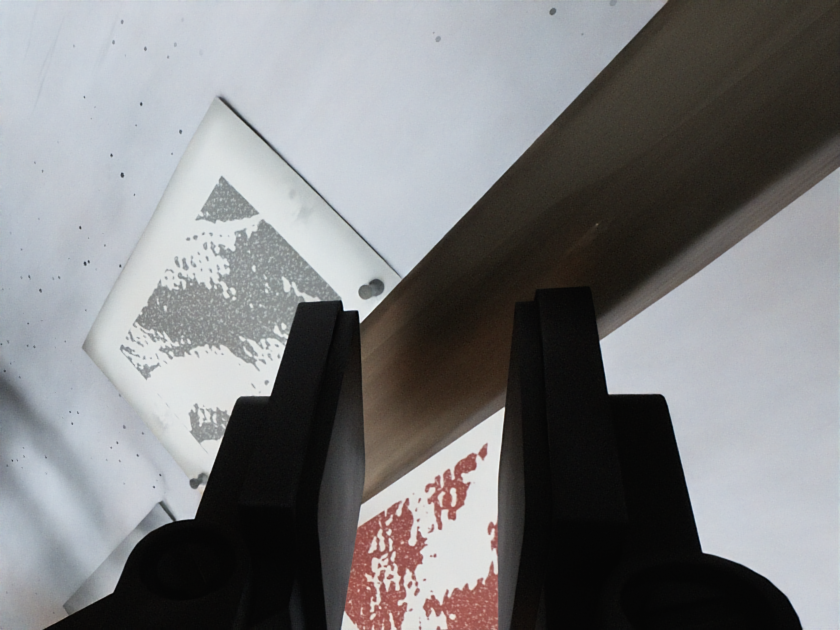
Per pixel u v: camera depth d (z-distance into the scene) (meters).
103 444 0.621
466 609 0.421
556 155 0.092
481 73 0.327
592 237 0.093
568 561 0.065
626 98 0.085
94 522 0.670
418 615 0.447
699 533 0.326
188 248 0.479
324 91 0.382
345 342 0.092
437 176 0.356
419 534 0.426
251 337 0.468
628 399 0.081
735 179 0.081
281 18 0.385
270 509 0.074
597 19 0.290
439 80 0.341
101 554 0.679
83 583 0.712
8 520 0.785
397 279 0.387
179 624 0.070
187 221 0.471
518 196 0.097
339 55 0.370
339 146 0.387
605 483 0.064
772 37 0.075
